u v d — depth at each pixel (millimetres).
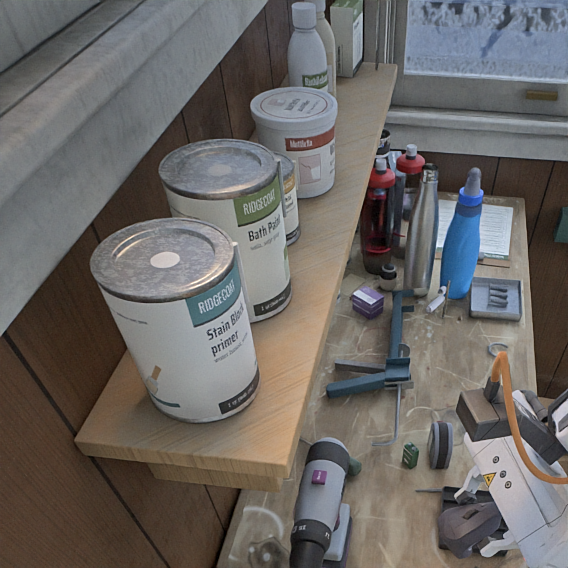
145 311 350
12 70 365
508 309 1152
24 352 371
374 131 763
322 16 731
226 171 442
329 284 557
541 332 1811
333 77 788
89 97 365
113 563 527
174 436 438
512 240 1312
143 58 423
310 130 590
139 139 461
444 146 1360
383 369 999
